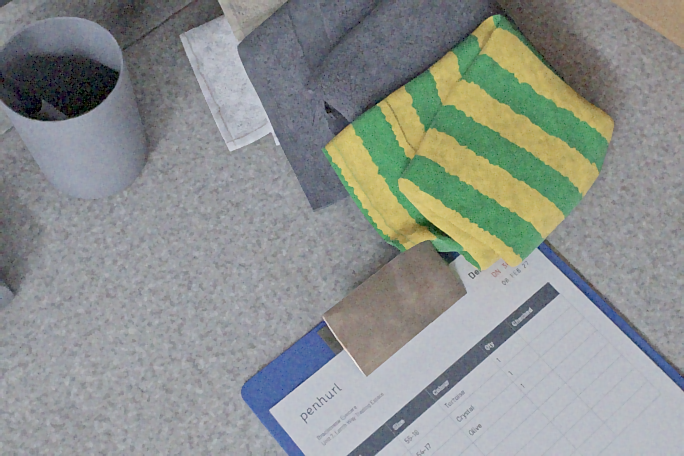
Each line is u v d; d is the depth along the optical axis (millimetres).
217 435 525
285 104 593
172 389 536
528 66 580
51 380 536
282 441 521
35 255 573
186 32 643
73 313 556
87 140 525
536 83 581
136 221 586
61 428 524
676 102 643
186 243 580
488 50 567
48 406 529
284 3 590
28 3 589
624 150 623
